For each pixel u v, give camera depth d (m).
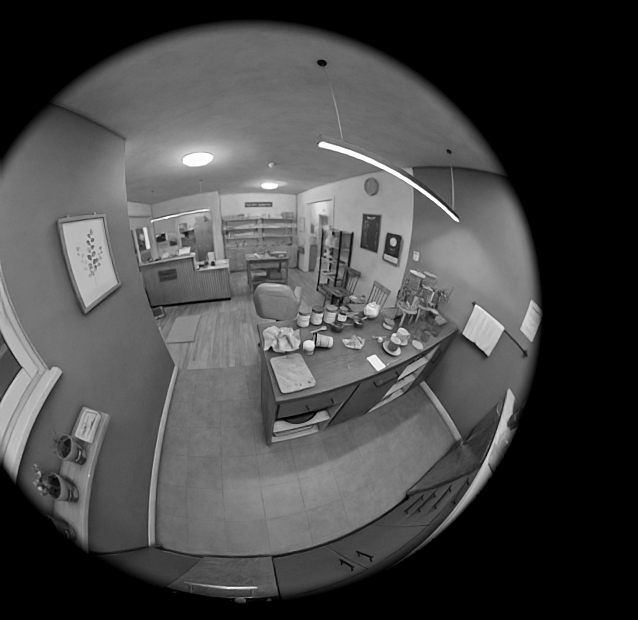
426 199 0.840
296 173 2.327
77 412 0.405
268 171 2.299
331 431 1.137
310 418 0.945
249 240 5.205
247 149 1.389
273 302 1.786
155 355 1.426
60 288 0.436
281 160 1.748
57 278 0.412
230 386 1.704
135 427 0.832
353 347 0.839
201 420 1.337
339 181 2.341
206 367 1.955
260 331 1.061
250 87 0.354
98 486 0.253
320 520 0.439
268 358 0.852
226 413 1.414
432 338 0.767
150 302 3.326
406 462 0.584
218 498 0.689
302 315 1.021
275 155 1.575
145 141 0.756
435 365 1.034
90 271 0.649
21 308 0.200
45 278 0.334
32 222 0.186
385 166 0.395
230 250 4.960
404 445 0.742
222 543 0.317
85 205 0.507
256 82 0.304
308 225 4.333
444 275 0.910
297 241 5.281
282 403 0.644
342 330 1.005
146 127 0.561
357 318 1.040
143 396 1.068
